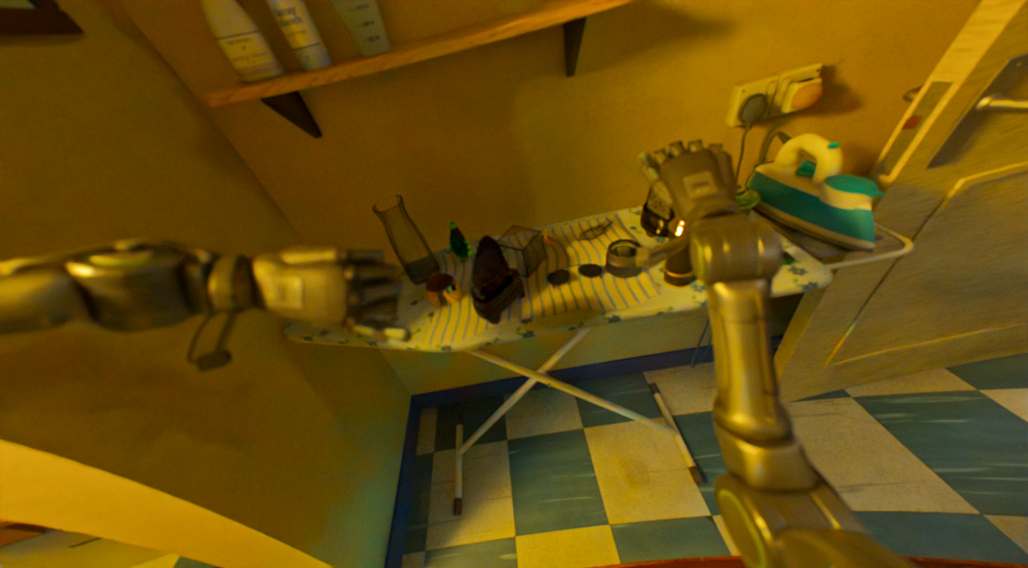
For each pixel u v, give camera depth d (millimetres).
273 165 864
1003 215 872
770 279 441
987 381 1289
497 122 829
